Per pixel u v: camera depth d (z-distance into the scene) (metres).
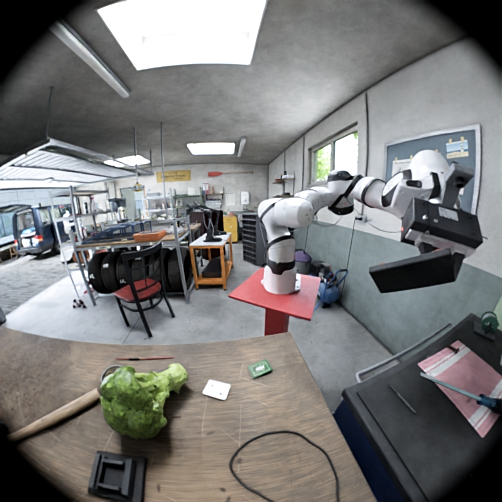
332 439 0.195
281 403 0.274
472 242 0.152
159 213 4.786
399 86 0.797
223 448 0.191
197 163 4.520
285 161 3.523
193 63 0.896
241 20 0.743
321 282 1.977
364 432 0.180
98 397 0.218
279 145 3.163
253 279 0.793
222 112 1.813
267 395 0.292
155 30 0.675
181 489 0.116
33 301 1.596
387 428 0.163
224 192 4.963
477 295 0.566
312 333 1.558
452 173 0.151
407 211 0.236
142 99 1.252
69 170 1.630
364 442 0.176
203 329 1.620
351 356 1.245
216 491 0.122
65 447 0.103
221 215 3.710
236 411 0.259
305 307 0.573
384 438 0.151
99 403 0.217
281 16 0.499
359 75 0.946
